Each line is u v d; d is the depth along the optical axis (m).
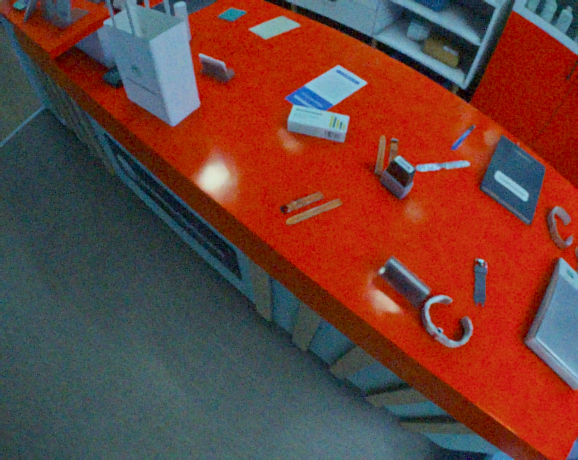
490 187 0.744
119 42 0.673
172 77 0.714
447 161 0.797
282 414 1.330
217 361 1.424
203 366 1.411
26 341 1.383
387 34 2.102
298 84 0.897
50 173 1.847
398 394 0.827
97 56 0.937
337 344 0.941
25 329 1.411
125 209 1.744
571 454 0.966
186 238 1.350
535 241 0.705
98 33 0.817
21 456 1.098
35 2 0.843
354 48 0.992
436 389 0.620
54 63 0.977
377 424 1.312
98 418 1.260
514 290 0.649
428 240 0.698
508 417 0.526
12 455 1.088
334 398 1.366
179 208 1.065
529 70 1.519
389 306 0.634
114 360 1.392
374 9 1.902
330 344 0.991
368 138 0.816
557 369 0.547
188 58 0.714
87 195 1.779
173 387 1.360
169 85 0.721
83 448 1.182
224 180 0.749
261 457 1.240
